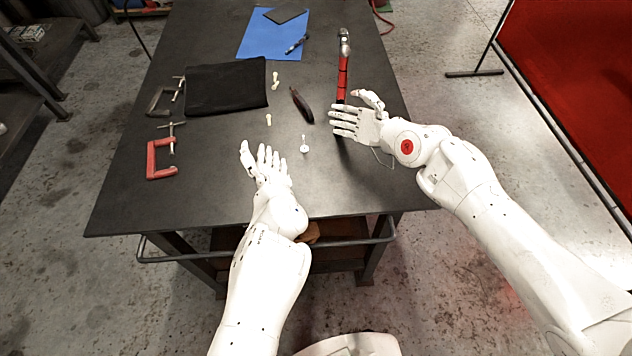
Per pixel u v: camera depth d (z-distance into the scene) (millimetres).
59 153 1934
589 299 318
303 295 1432
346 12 1211
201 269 1093
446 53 2543
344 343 1034
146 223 681
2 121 1791
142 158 787
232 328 337
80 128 2059
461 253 1548
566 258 353
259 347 329
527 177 1816
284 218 449
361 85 953
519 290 375
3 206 1713
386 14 2911
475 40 2653
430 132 519
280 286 382
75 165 1878
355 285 1458
